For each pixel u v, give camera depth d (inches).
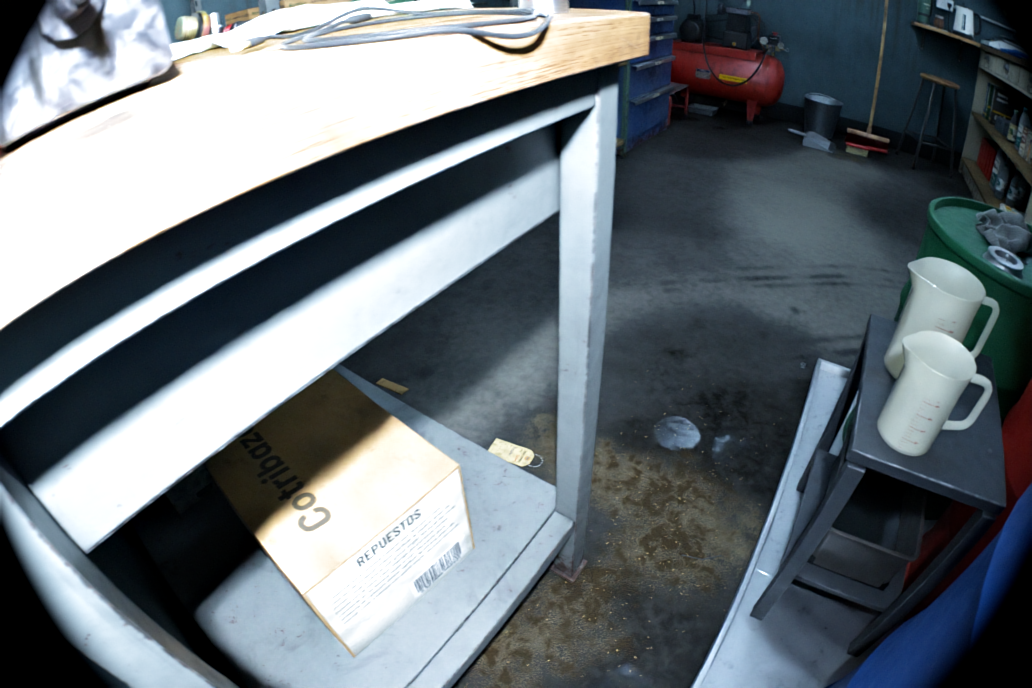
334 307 12.39
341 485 23.32
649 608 32.29
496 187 16.40
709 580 33.62
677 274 68.25
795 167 104.51
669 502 39.64
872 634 24.59
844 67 121.08
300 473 23.84
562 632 31.25
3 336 4.89
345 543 20.71
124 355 8.10
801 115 135.73
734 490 40.03
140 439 8.72
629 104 103.63
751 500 39.03
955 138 109.39
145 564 28.12
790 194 91.51
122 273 6.45
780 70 122.28
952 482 18.41
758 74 122.81
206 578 25.97
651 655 29.39
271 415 27.11
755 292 64.18
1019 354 24.69
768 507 38.28
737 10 120.48
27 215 4.38
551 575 34.94
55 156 4.83
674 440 45.02
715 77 129.01
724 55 127.11
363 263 12.76
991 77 92.39
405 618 25.05
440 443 35.63
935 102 108.81
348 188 9.74
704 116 138.98
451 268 15.79
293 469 24.03
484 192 15.97
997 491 17.29
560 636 31.01
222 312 9.79
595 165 18.10
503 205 17.03
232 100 6.40
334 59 7.74
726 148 114.15
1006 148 71.56
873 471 32.35
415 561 24.31
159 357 8.77
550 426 47.13
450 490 24.54
